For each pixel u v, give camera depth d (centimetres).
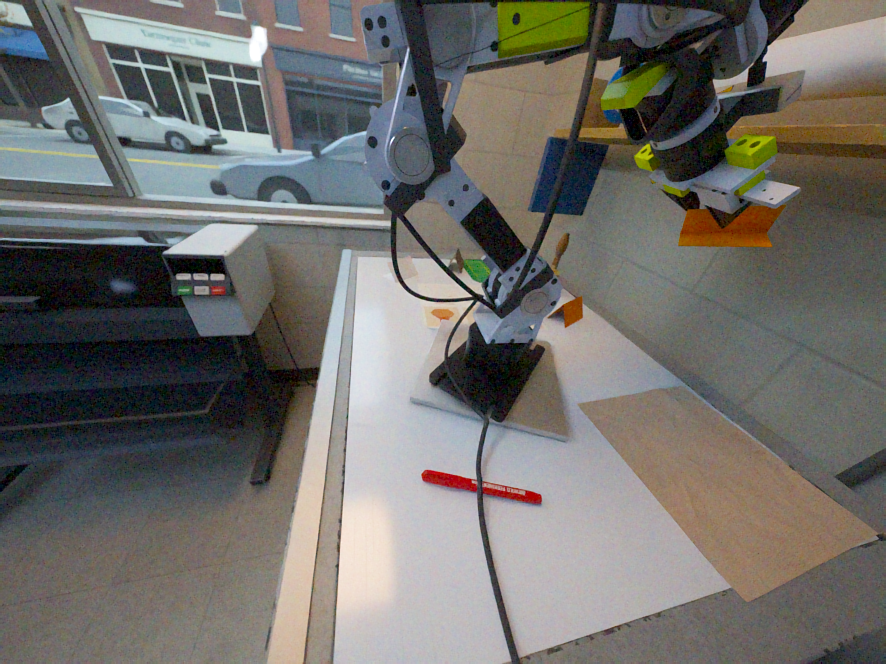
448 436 36.6
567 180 85.4
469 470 33.1
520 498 30.2
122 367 95.3
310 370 158.3
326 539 26.0
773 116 48.9
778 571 27.6
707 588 26.1
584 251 93.1
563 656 21.4
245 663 76.3
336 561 24.7
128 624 79.8
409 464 32.9
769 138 26.4
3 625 77.3
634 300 75.9
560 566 26.3
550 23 21.4
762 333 51.2
